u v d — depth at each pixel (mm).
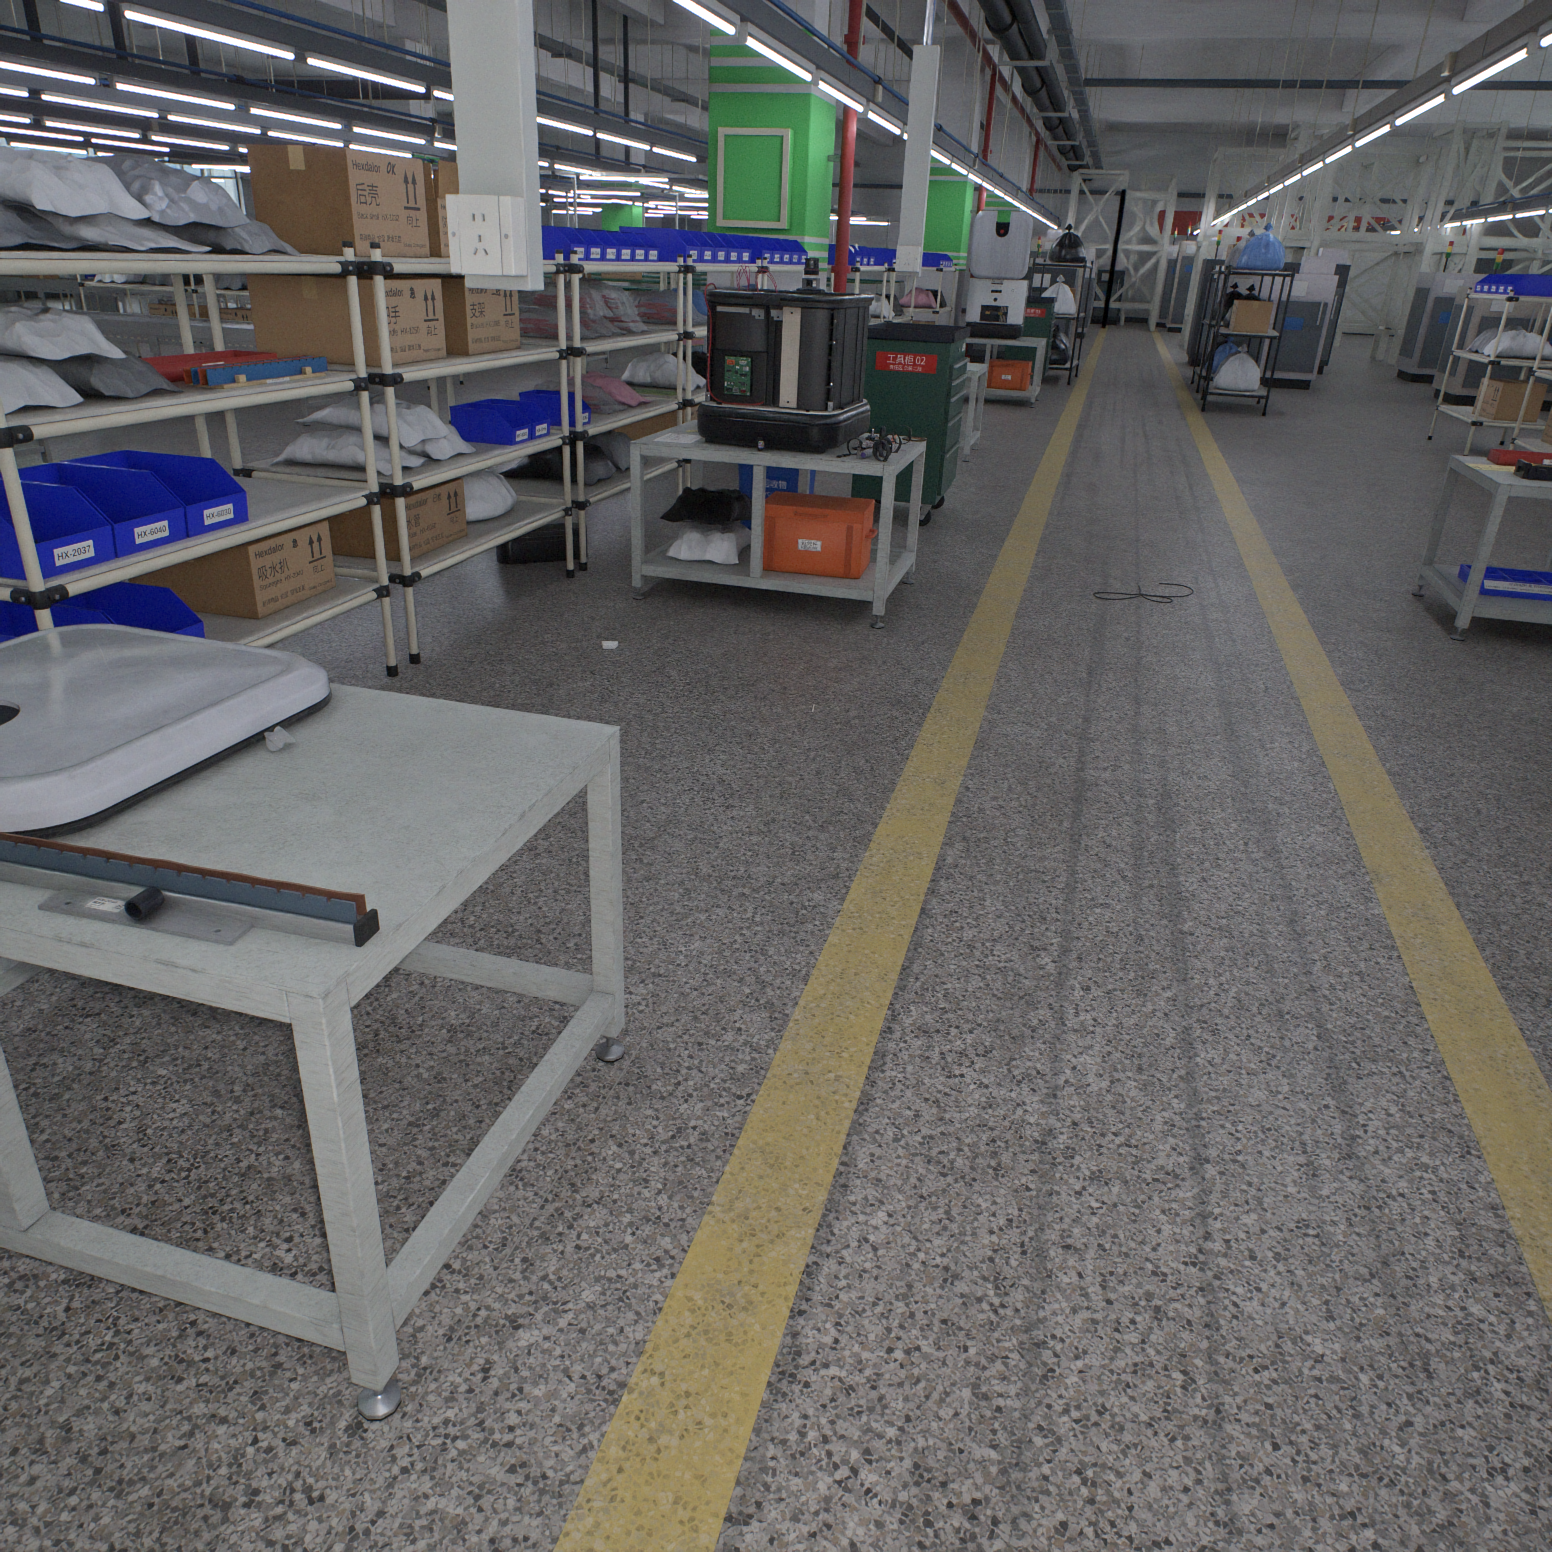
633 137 10748
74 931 1152
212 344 8126
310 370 3068
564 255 4365
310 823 1383
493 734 1656
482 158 1357
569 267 4337
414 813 1419
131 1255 1350
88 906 1185
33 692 1532
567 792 1555
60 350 2377
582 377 5329
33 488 2504
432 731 1658
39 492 2503
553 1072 1679
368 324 3356
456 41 1313
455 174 3789
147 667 1642
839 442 4147
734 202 7830
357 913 1161
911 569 4809
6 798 1295
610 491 4963
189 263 2547
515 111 1326
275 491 3249
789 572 4377
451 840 1359
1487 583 4506
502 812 1431
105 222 2528
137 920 1166
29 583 2292
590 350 4556
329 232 3285
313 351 3431
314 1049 1103
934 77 4050
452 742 1624
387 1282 1276
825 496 4474
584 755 1601
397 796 1460
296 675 1673
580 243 4476
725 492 4486
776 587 4285
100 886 1202
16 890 1218
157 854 1300
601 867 1767
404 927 1199
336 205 3249
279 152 3228
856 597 4215
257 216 3317
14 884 1229
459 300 3790
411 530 3683
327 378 3075
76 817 1327
